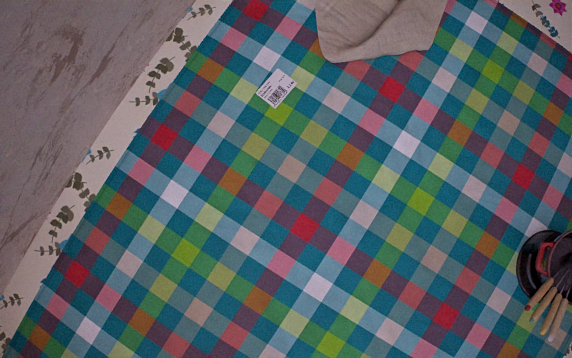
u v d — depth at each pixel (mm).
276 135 931
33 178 792
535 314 726
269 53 954
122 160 926
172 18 929
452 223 907
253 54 954
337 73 947
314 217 910
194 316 886
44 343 877
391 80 945
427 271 895
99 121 905
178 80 947
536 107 938
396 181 918
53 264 899
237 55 953
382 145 928
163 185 919
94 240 905
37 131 729
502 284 890
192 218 910
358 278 894
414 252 900
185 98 942
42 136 750
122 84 905
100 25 724
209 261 900
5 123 640
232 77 947
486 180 918
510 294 887
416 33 940
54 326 882
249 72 948
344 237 905
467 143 928
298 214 911
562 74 948
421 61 951
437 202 913
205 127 934
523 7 970
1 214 751
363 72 948
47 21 602
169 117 937
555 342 872
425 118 935
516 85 944
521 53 954
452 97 941
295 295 891
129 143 931
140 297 890
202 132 933
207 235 906
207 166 924
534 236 890
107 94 874
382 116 935
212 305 888
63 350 875
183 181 920
